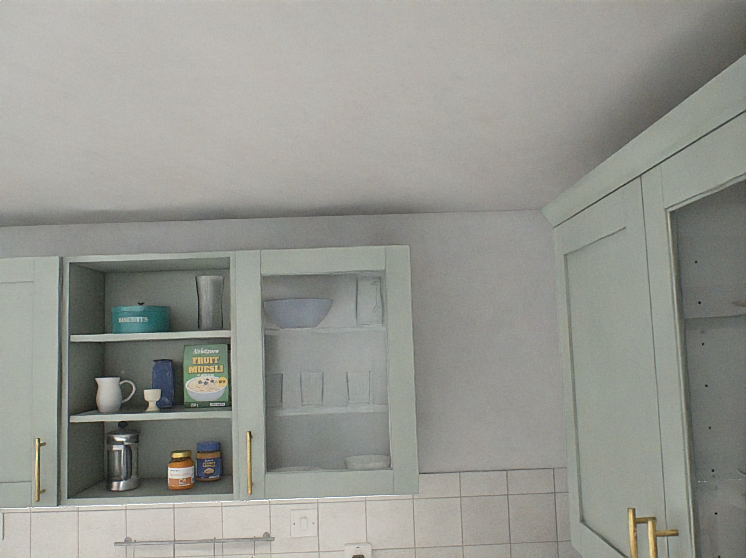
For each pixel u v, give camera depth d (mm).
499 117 1299
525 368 2188
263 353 1873
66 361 1877
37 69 1002
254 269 1893
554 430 2169
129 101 1147
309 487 1834
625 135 1442
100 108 1174
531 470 2147
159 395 1954
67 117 1212
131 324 1948
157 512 2112
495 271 2219
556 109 1264
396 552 2112
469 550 2117
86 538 2099
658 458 1034
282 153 1490
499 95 1182
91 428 2023
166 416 1878
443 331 2196
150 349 2153
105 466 2112
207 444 2037
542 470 2147
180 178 1674
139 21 869
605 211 1225
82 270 1998
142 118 1233
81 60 978
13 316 1875
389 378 1873
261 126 1303
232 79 1070
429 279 2213
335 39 943
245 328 1876
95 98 1127
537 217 2241
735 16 909
